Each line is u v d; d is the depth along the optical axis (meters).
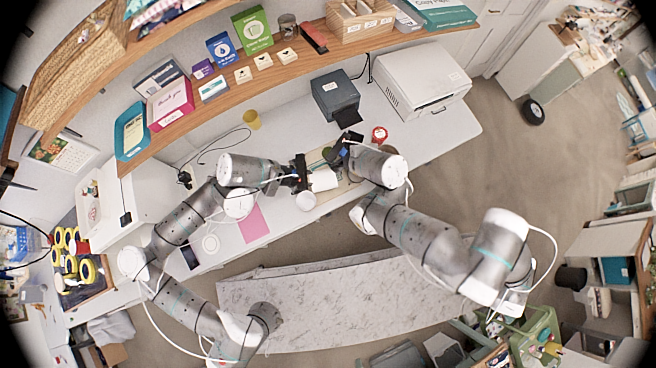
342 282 0.929
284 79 0.627
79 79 0.251
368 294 0.916
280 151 1.030
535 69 1.471
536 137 1.856
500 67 1.856
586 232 1.519
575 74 1.280
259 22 0.550
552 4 0.921
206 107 0.607
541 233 1.632
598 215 1.648
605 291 1.173
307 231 1.668
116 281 0.796
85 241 0.678
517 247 0.329
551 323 0.813
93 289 0.632
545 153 1.816
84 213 0.603
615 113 2.041
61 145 0.451
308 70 0.637
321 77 0.969
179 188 0.987
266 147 1.035
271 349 0.857
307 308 0.903
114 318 1.268
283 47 0.655
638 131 1.998
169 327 1.468
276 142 1.040
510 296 0.525
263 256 1.626
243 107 0.968
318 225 1.678
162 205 0.793
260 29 0.576
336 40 0.659
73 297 0.611
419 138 1.043
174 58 0.529
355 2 0.618
